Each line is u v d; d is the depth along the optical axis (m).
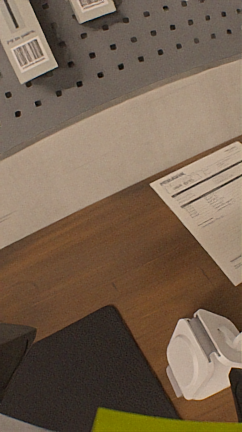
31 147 0.559
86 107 0.530
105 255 0.515
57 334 0.415
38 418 0.316
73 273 0.507
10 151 0.551
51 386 0.350
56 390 0.343
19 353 0.112
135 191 0.625
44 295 0.489
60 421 0.307
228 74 0.584
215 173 0.578
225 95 0.607
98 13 0.424
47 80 0.487
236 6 0.489
